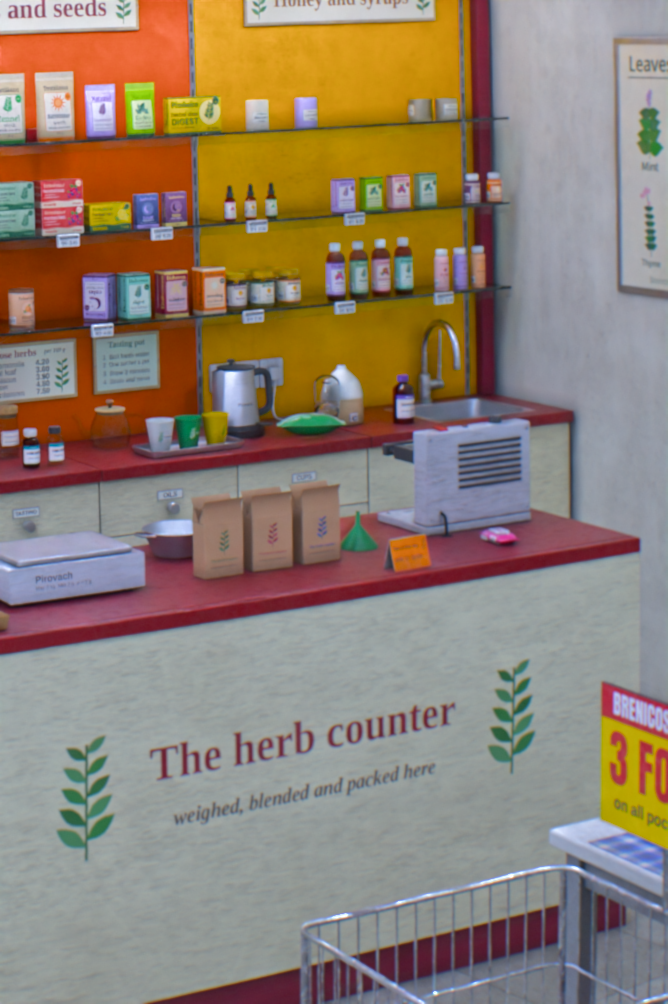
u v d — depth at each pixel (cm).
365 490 697.8
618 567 538.2
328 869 508.0
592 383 720.6
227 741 496.1
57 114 679.1
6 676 474.1
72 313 703.2
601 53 709.7
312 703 504.6
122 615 487.9
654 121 687.2
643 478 700.1
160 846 490.3
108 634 482.8
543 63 735.8
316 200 737.1
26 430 663.4
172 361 717.8
